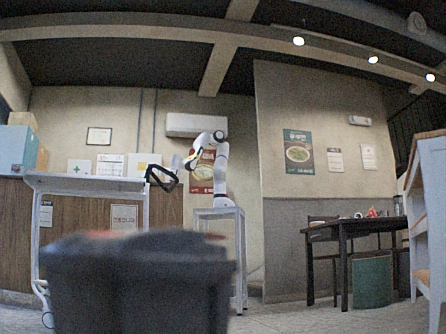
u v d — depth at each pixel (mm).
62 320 553
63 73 3960
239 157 4561
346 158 3845
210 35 3091
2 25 2556
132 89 4484
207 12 3098
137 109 4422
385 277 2227
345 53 3351
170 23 2947
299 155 3700
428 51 3453
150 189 2545
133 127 4342
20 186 2298
